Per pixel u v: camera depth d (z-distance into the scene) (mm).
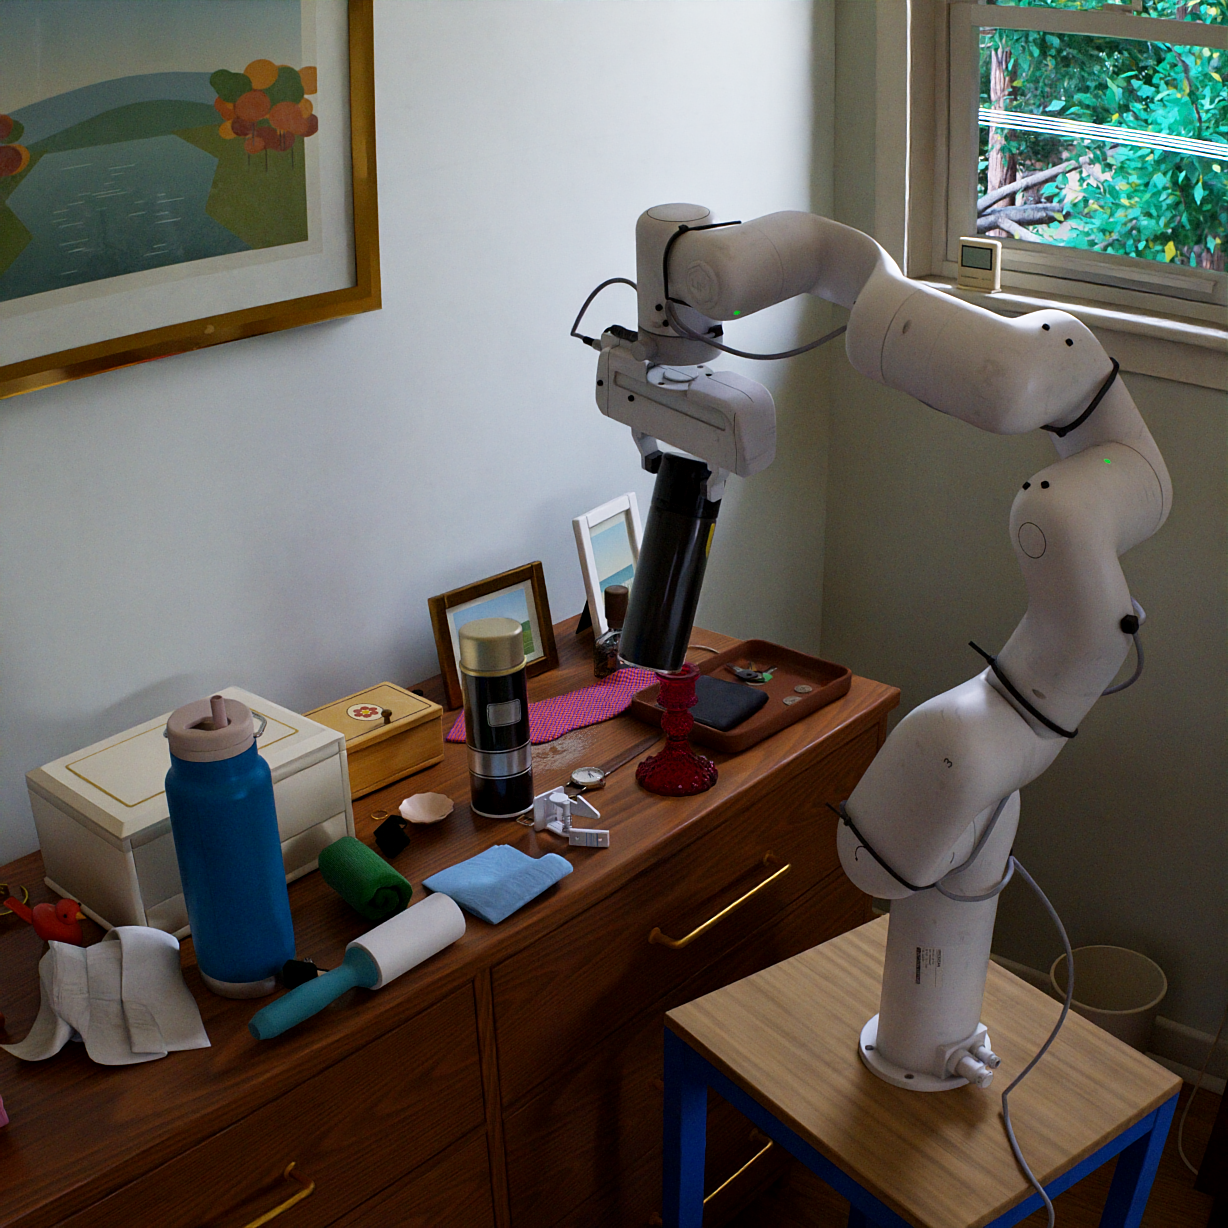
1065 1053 1315
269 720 1391
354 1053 1190
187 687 1523
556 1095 1436
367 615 1703
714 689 1711
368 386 1614
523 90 1668
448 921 1249
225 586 1531
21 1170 971
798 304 2221
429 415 1698
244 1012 1175
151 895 1232
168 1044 1123
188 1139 1045
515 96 1661
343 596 1666
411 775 1568
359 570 1675
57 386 1307
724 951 1623
